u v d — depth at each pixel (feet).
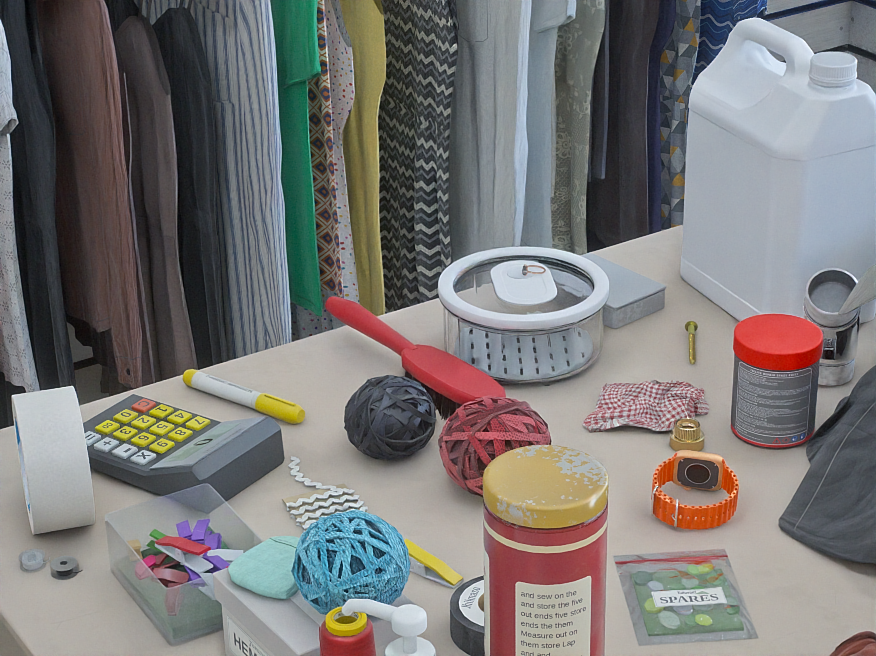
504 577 4.204
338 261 8.996
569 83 9.791
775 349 5.527
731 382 6.012
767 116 6.034
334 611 4.361
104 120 8.007
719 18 10.030
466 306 5.936
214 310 9.064
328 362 6.174
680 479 5.448
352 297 9.429
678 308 6.462
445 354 5.954
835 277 5.878
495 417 5.338
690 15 9.846
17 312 8.356
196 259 9.058
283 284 8.760
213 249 8.871
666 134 10.287
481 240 9.749
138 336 8.456
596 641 4.305
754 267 6.208
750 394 5.607
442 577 5.081
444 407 5.845
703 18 10.146
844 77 5.926
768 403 5.588
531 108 9.519
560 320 5.872
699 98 6.299
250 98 8.447
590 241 10.831
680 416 5.749
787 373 5.538
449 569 5.100
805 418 5.634
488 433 5.309
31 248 8.617
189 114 8.679
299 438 5.760
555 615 4.207
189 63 8.533
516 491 4.153
